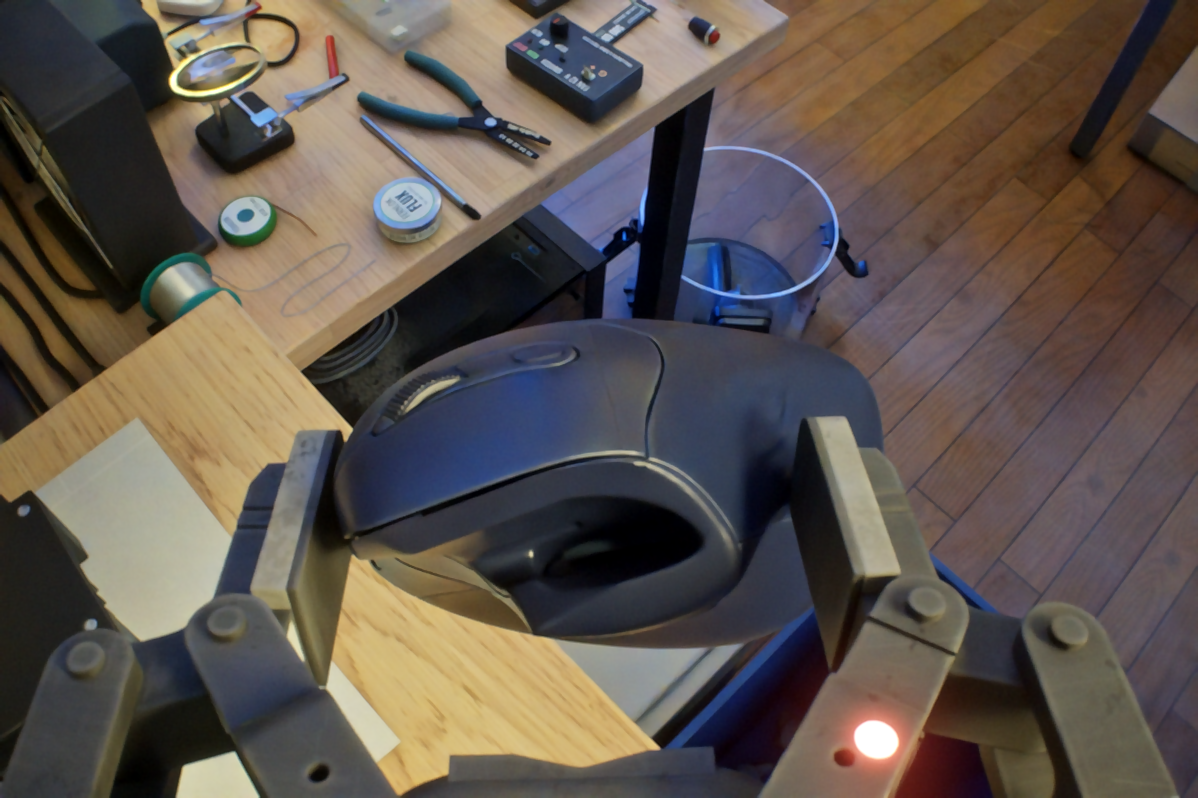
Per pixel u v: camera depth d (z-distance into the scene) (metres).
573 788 0.109
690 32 0.853
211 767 0.403
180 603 0.440
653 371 0.161
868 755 0.105
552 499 0.137
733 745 1.300
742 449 0.164
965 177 1.861
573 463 0.137
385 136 0.765
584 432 0.140
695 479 0.145
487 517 0.137
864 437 0.203
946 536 1.476
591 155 0.788
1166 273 1.769
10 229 0.713
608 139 0.790
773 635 1.388
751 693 0.974
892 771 0.104
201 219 0.723
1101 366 1.651
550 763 0.113
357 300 0.691
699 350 0.179
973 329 1.676
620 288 1.682
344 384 1.027
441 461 0.137
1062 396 1.615
